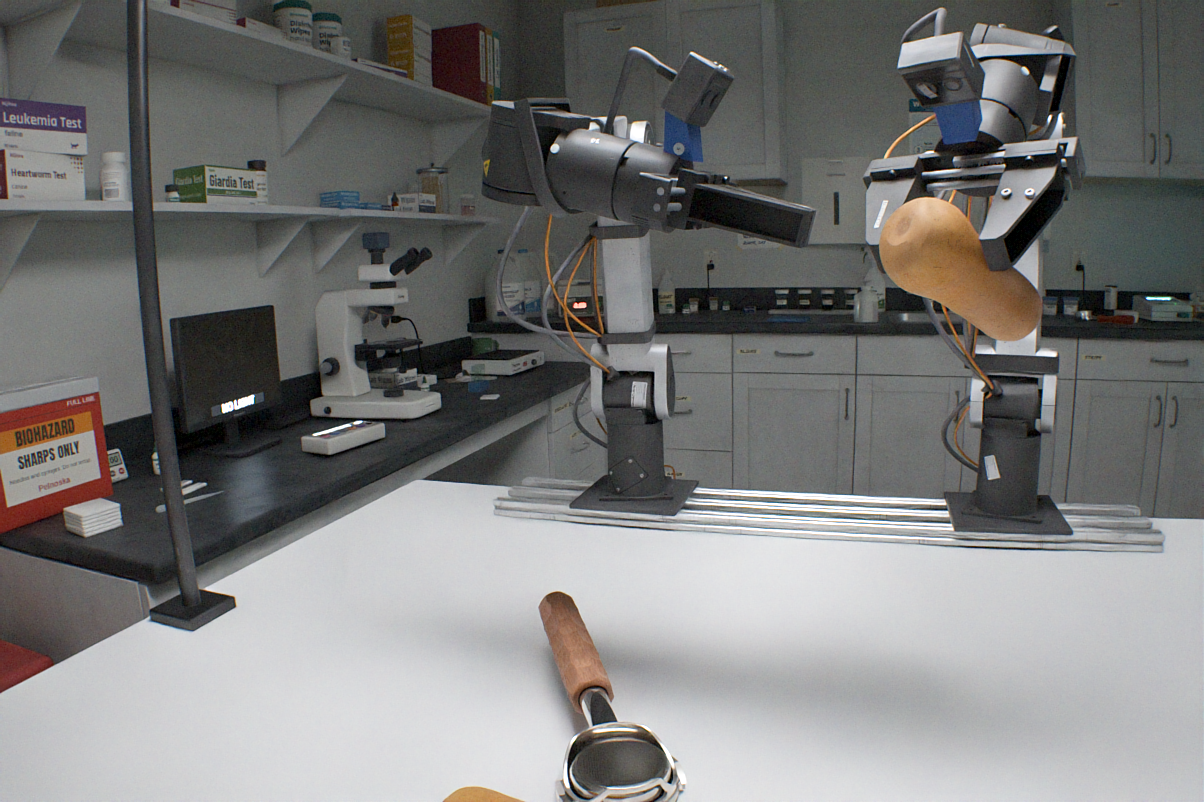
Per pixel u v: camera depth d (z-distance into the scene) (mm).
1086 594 668
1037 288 790
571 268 3736
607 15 3149
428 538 900
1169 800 387
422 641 648
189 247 1823
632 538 887
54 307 1461
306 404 2259
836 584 738
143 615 1092
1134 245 2965
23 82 1296
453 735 511
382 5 2541
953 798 419
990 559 771
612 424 938
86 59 1480
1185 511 2551
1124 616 617
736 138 3094
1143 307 2755
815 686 559
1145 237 2944
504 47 3466
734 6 2991
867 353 2817
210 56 1708
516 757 486
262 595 737
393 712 538
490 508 1007
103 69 1526
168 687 556
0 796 410
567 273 3747
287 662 606
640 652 625
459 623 683
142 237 620
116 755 463
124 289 1638
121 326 1635
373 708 543
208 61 1749
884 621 655
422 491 1087
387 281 2042
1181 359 2470
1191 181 2668
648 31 3119
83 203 1302
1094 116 2661
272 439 1817
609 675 590
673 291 3392
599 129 707
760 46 2998
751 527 883
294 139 2101
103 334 1587
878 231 489
